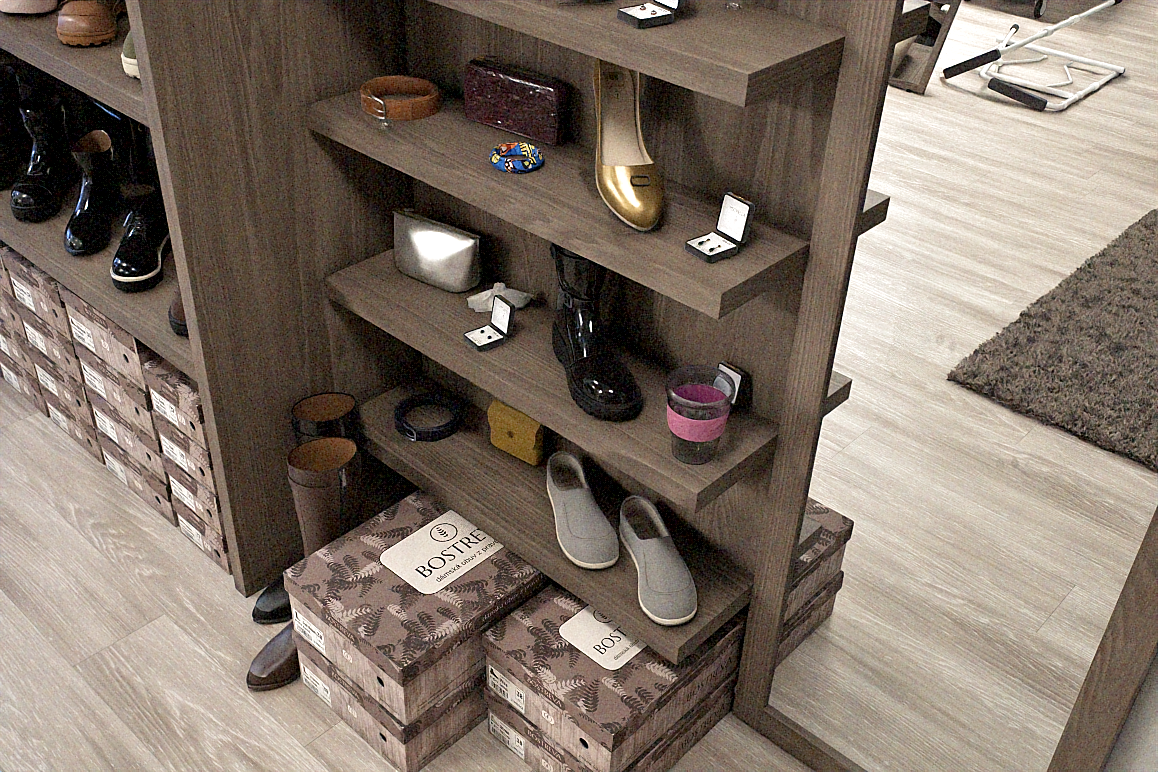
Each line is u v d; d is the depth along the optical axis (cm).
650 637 186.8
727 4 149.8
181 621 228.9
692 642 185.9
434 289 210.2
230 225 194.1
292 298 210.7
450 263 206.3
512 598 199.6
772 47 137.7
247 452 218.1
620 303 193.1
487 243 211.4
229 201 191.9
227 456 214.8
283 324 211.7
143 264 224.7
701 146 167.6
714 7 150.4
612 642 194.6
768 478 185.6
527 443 216.4
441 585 198.5
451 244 205.6
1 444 273.4
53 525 250.8
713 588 194.1
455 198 212.6
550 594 203.5
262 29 183.3
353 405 223.9
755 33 141.9
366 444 227.0
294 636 209.3
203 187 187.1
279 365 215.1
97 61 193.1
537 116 181.4
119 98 183.8
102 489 261.2
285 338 213.4
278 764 202.0
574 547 196.0
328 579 198.9
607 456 175.5
